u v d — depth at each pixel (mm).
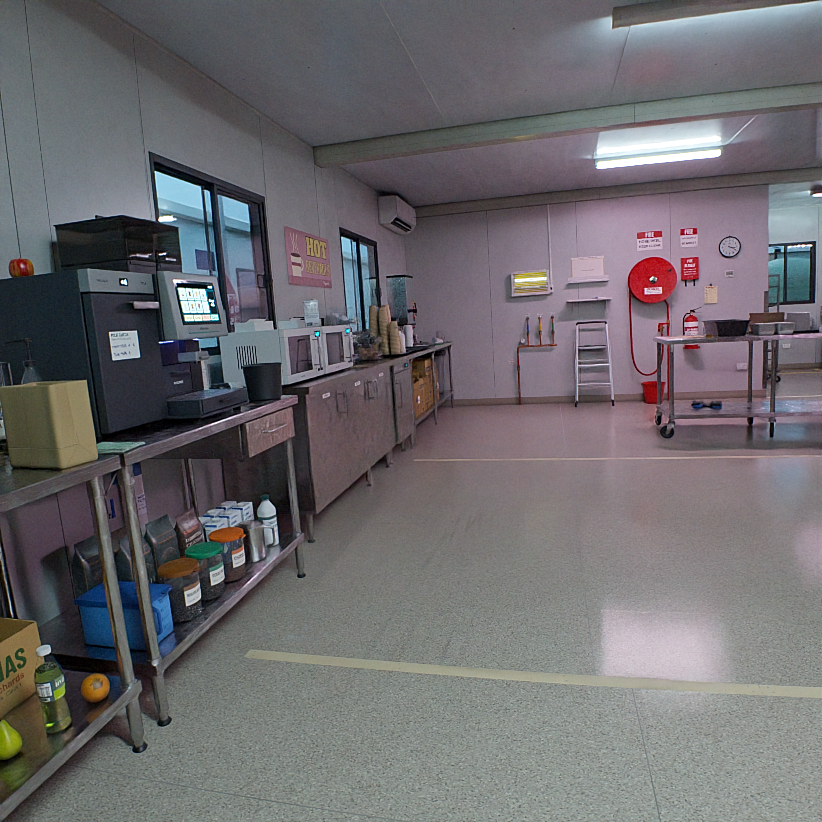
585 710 1731
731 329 5021
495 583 2619
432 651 2110
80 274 1713
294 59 3123
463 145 4505
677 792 1397
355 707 1821
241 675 2029
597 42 3137
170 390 2185
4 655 1530
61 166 2222
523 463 4689
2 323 1810
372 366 4204
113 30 2502
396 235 7342
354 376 3788
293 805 1444
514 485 4105
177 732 1743
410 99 3833
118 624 1602
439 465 4807
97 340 1738
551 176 6305
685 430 5485
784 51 3327
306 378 3352
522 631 2202
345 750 1632
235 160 3528
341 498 4069
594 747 1576
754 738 1552
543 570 2717
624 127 4264
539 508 3586
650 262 6899
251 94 3556
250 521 2573
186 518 2372
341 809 1424
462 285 7656
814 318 9383
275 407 2513
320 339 3575
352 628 2309
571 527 3233
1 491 1256
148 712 1845
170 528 2251
